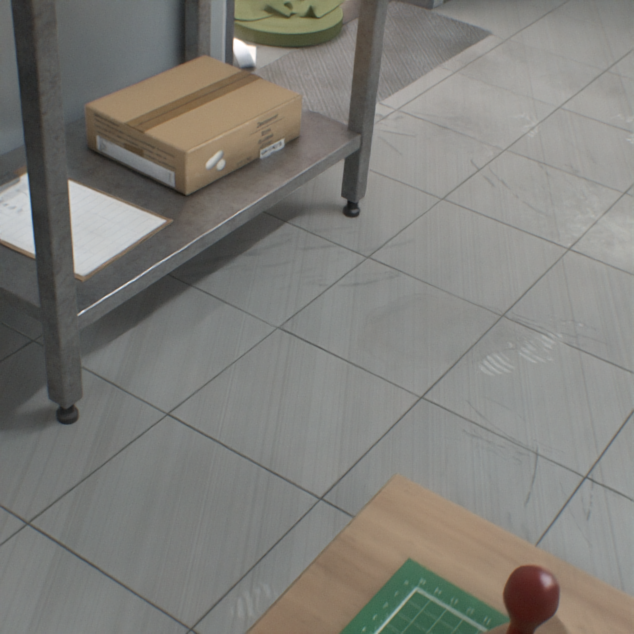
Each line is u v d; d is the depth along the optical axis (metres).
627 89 2.980
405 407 1.877
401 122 2.723
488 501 1.716
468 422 1.859
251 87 2.153
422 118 2.749
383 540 0.628
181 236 1.879
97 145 2.072
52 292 1.618
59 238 1.570
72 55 2.140
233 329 2.012
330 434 1.809
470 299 2.144
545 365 1.998
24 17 1.373
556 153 2.655
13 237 1.831
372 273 2.189
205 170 1.992
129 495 1.669
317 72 2.902
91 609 1.499
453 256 2.261
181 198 1.977
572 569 0.622
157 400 1.843
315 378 1.919
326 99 2.785
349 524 0.637
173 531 1.619
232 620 1.501
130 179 2.016
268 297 2.099
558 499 1.731
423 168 2.546
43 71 1.414
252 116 2.055
